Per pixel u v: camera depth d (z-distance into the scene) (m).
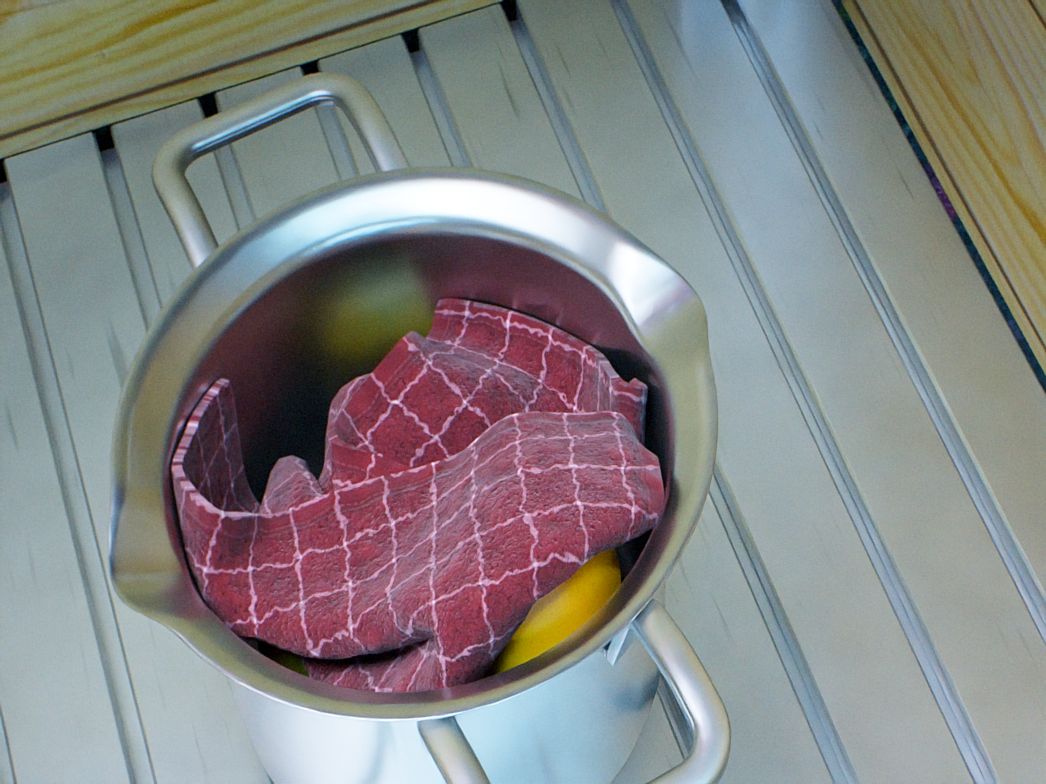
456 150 1.052
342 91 0.860
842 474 0.948
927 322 0.978
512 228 0.834
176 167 0.839
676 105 1.051
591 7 1.085
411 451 0.819
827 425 0.950
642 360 0.816
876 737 0.867
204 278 0.811
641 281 0.817
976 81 0.948
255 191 1.022
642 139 1.038
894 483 0.932
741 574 0.908
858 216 1.012
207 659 0.723
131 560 0.756
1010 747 0.864
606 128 1.042
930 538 0.917
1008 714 0.872
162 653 0.890
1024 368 0.964
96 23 1.003
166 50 1.029
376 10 1.061
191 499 0.770
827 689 0.879
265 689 0.717
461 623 0.729
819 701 0.878
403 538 0.778
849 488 0.943
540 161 1.031
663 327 0.812
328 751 0.773
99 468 0.939
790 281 0.991
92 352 0.972
